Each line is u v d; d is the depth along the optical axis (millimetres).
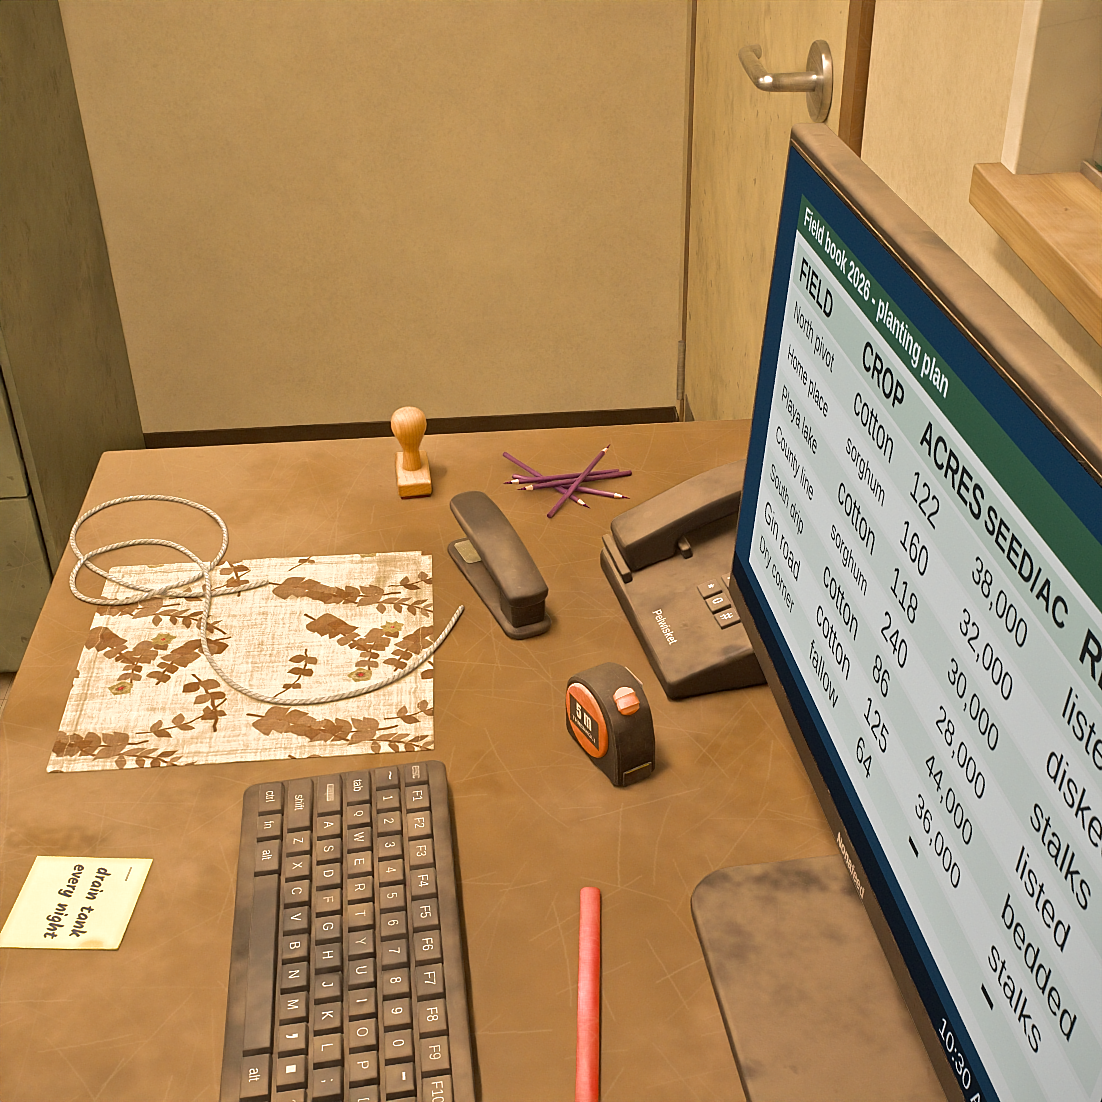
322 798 952
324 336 2733
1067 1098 536
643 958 863
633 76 2513
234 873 927
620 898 903
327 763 1014
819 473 787
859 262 717
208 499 1319
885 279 684
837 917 871
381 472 1355
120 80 2455
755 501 909
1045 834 545
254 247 2630
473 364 2786
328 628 1147
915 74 1258
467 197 2608
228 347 2731
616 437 1403
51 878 925
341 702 1069
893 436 681
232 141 2524
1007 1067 584
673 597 1126
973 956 612
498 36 2461
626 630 1139
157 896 912
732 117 2043
